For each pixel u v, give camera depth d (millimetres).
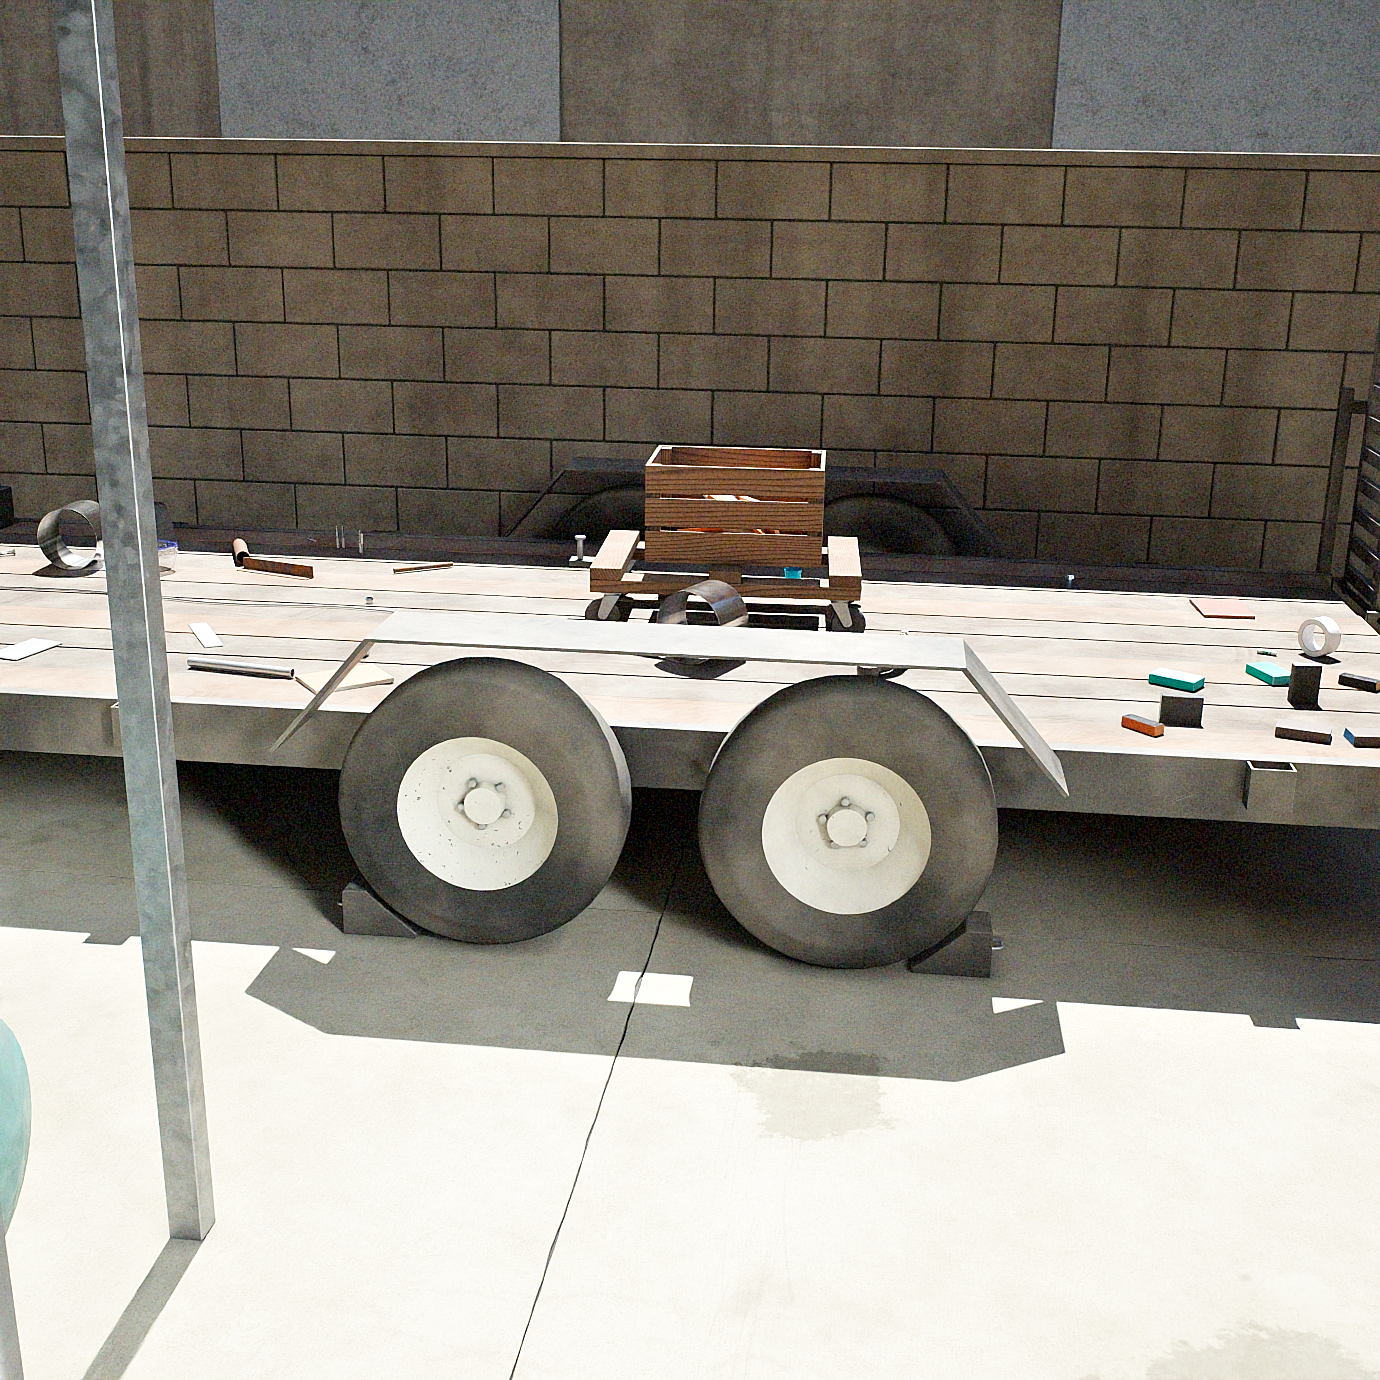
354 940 3962
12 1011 3606
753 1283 2765
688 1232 2895
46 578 5263
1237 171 5584
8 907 4106
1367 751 3859
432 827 3923
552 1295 2728
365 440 6237
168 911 2660
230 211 6043
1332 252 5624
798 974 3829
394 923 3970
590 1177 3048
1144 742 3897
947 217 5742
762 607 5048
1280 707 4176
